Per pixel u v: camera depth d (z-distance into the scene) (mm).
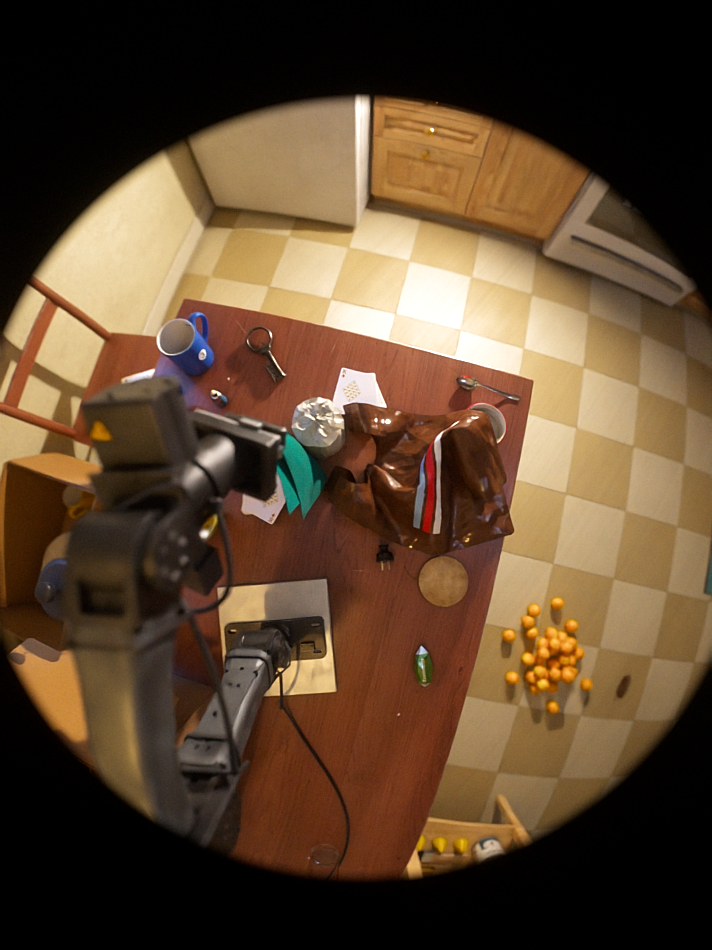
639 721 1302
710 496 1427
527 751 1294
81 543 189
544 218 1358
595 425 1463
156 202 1210
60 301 807
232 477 320
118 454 227
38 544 992
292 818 589
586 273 1559
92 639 184
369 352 701
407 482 654
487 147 1112
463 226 1583
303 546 654
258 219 1583
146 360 1015
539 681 1266
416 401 689
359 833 586
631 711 1310
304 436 580
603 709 1313
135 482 223
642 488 1430
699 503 1423
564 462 1441
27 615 887
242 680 415
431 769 604
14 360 861
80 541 190
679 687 1319
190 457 258
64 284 954
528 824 1247
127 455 227
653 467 1442
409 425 678
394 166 1318
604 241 1301
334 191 1352
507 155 1124
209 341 703
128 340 1024
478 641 634
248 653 460
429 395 691
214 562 328
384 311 1521
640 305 1544
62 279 937
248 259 1552
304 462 546
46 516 1008
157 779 187
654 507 1420
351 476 654
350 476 658
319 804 594
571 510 1416
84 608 190
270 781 599
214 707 367
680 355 1514
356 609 640
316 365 697
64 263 916
